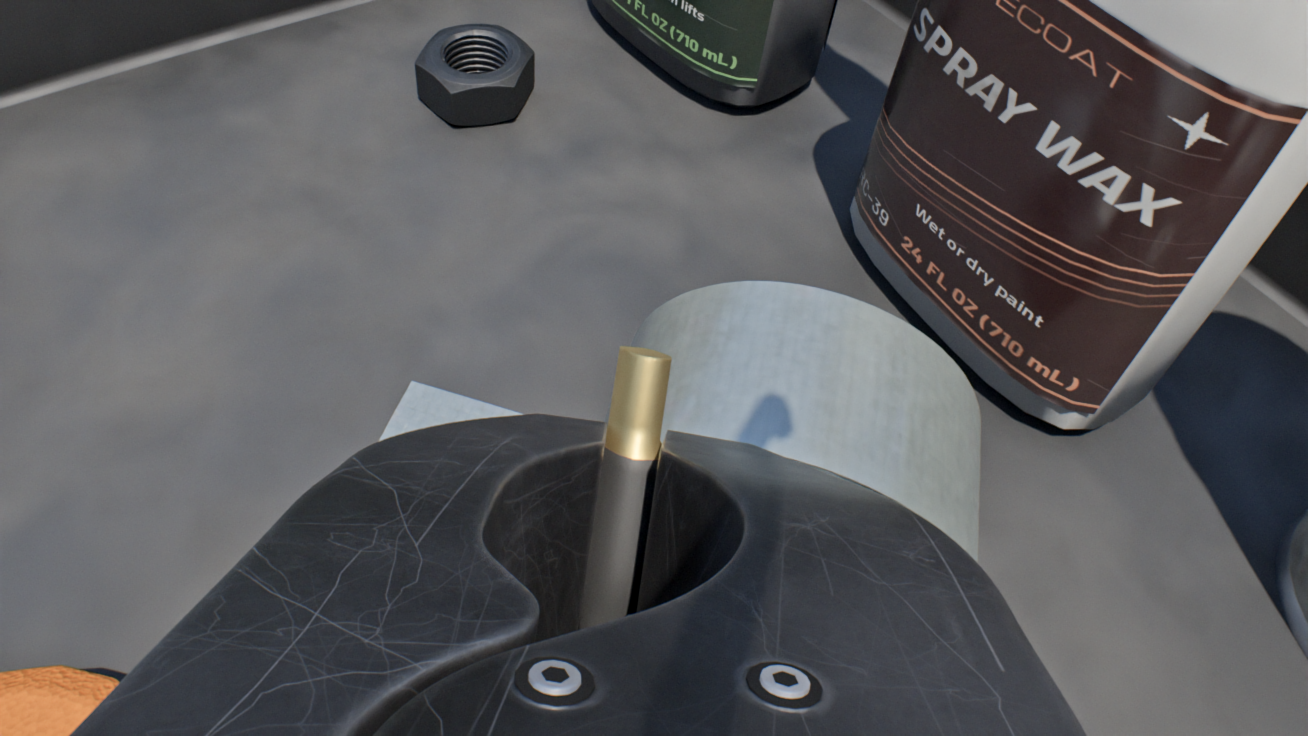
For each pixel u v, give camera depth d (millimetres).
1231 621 223
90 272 262
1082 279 222
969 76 231
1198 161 191
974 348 260
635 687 63
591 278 281
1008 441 255
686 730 59
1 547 205
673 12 330
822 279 290
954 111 239
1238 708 208
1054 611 221
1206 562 234
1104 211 210
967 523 171
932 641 74
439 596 70
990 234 241
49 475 218
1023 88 218
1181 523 241
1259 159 186
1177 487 249
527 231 292
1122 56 194
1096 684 209
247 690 56
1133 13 189
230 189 292
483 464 99
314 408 240
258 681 57
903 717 63
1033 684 69
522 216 296
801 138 339
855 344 178
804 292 186
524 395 249
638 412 139
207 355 248
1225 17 177
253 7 347
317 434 235
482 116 321
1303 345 291
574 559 119
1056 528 237
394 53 349
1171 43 185
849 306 184
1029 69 215
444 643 64
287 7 356
